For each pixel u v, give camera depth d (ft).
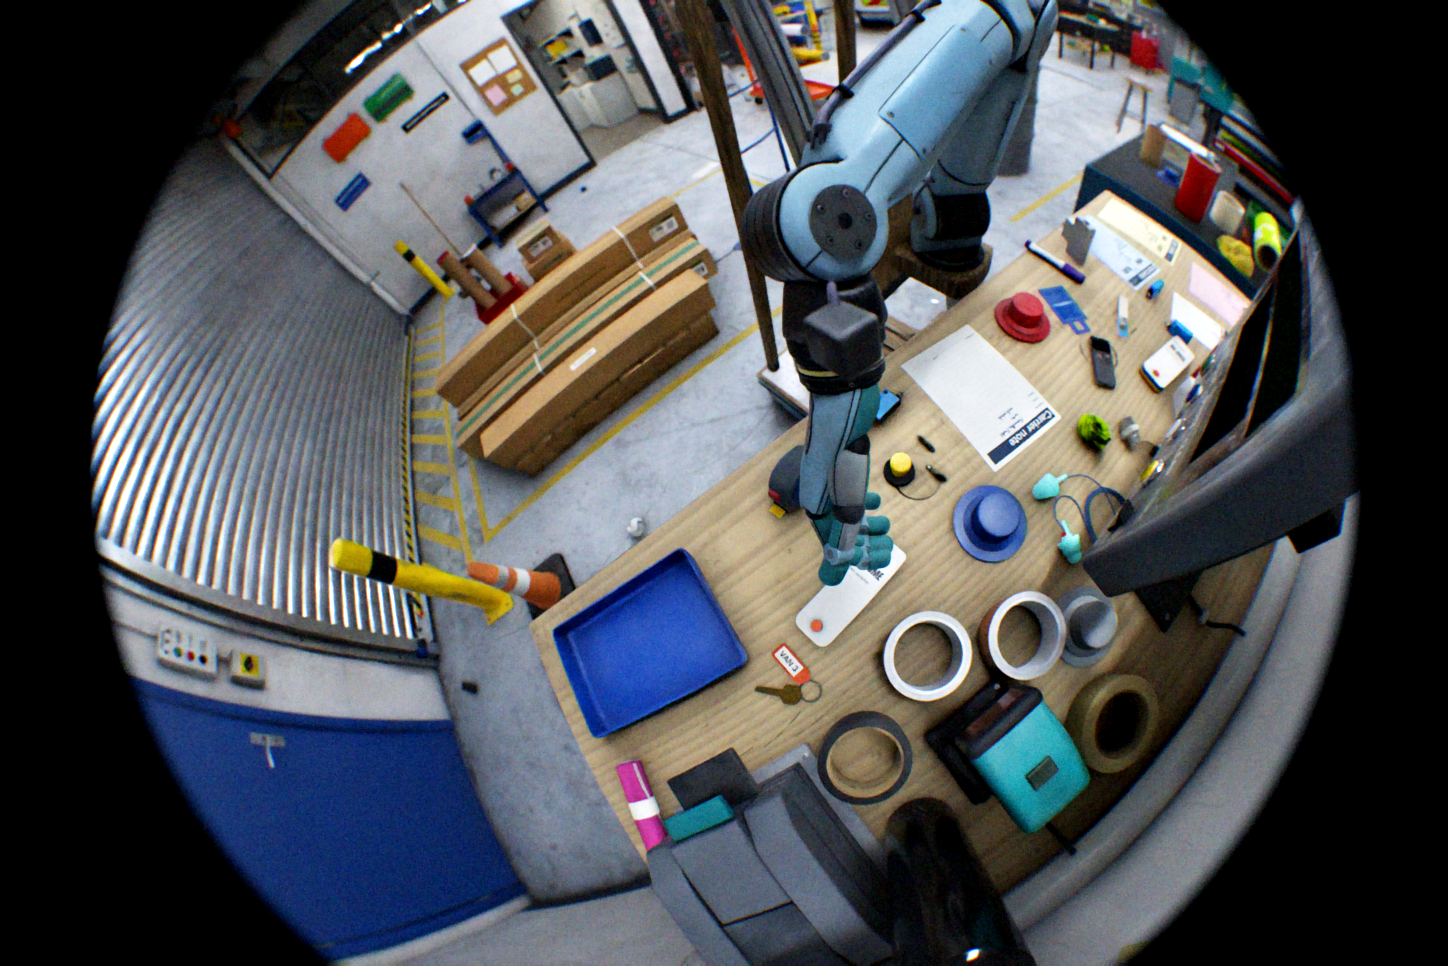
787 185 0.585
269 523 3.636
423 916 2.021
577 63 14.540
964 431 1.635
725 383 5.986
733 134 2.125
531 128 9.969
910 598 1.452
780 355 5.187
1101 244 1.739
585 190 11.324
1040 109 7.179
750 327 6.297
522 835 3.996
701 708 1.515
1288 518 0.220
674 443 5.829
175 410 2.218
